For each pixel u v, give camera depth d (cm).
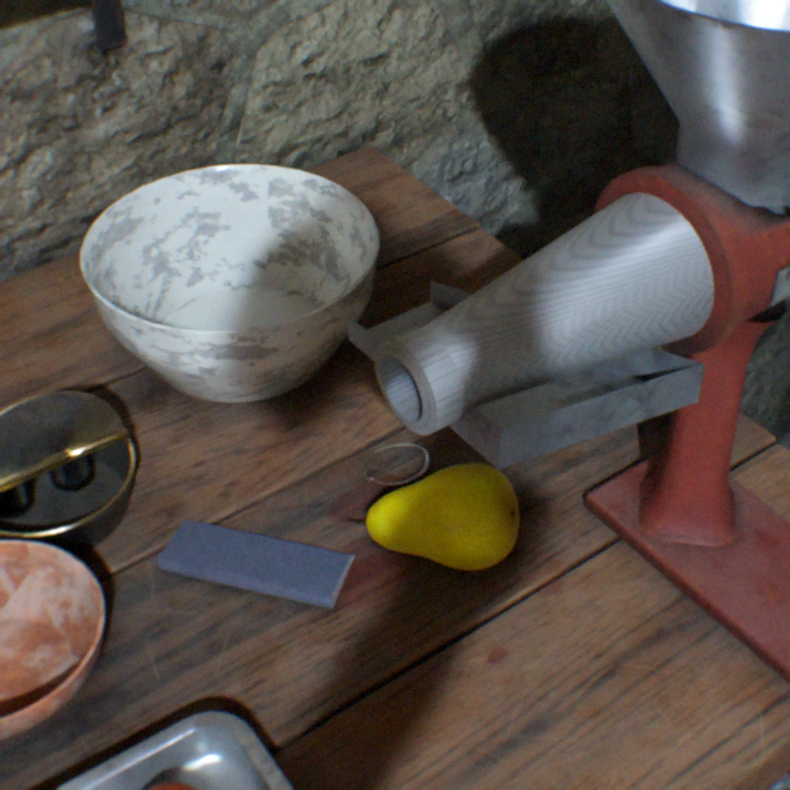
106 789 65.0
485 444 59.6
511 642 75.3
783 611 75.6
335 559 79.3
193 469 86.1
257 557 79.1
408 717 71.2
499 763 69.0
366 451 87.7
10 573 75.4
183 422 89.7
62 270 103.5
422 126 124.0
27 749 69.2
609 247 60.5
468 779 68.2
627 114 143.6
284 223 100.3
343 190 96.0
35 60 95.2
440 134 126.3
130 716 70.9
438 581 78.8
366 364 95.0
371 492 84.7
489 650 74.8
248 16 105.4
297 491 84.6
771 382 201.0
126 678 72.9
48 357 94.9
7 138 96.9
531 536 81.9
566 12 128.2
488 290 59.3
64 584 74.8
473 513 75.2
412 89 120.5
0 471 78.7
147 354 85.7
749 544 79.7
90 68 98.3
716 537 79.6
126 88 101.2
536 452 59.8
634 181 64.1
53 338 96.6
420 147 125.4
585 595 78.2
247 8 104.6
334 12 110.1
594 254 60.2
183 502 83.7
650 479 82.4
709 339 64.1
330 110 115.5
